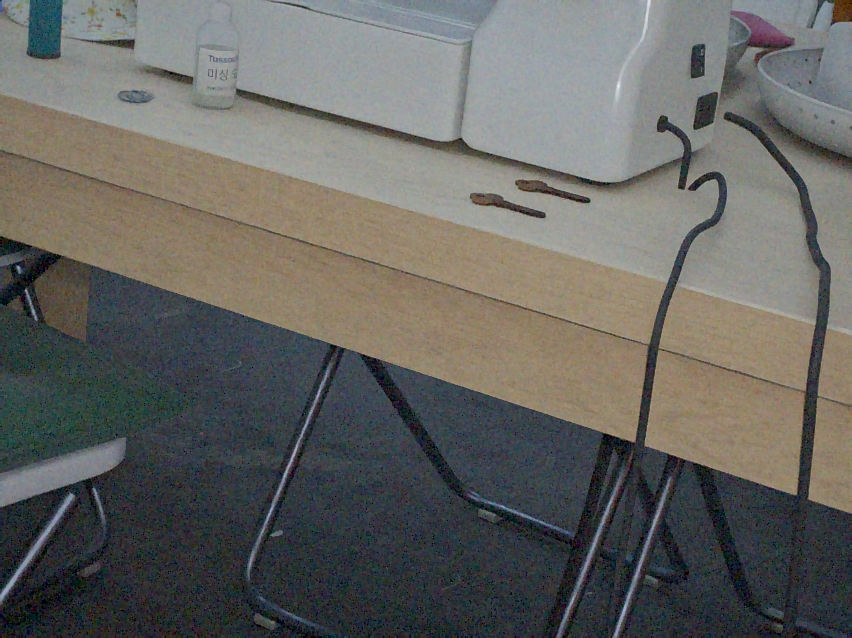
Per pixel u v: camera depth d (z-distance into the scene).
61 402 1.454
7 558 2.240
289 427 2.696
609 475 2.669
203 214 1.283
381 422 2.752
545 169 1.291
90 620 2.127
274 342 3.004
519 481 2.614
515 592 2.307
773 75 1.555
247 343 2.986
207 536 2.352
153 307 3.089
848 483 1.091
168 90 1.376
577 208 1.210
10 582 1.454
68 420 1.444
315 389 2.200
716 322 1.082
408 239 1.174
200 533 2.357
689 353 1.095
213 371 2.860
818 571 2.458
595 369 1.157
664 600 2.333
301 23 1.334
